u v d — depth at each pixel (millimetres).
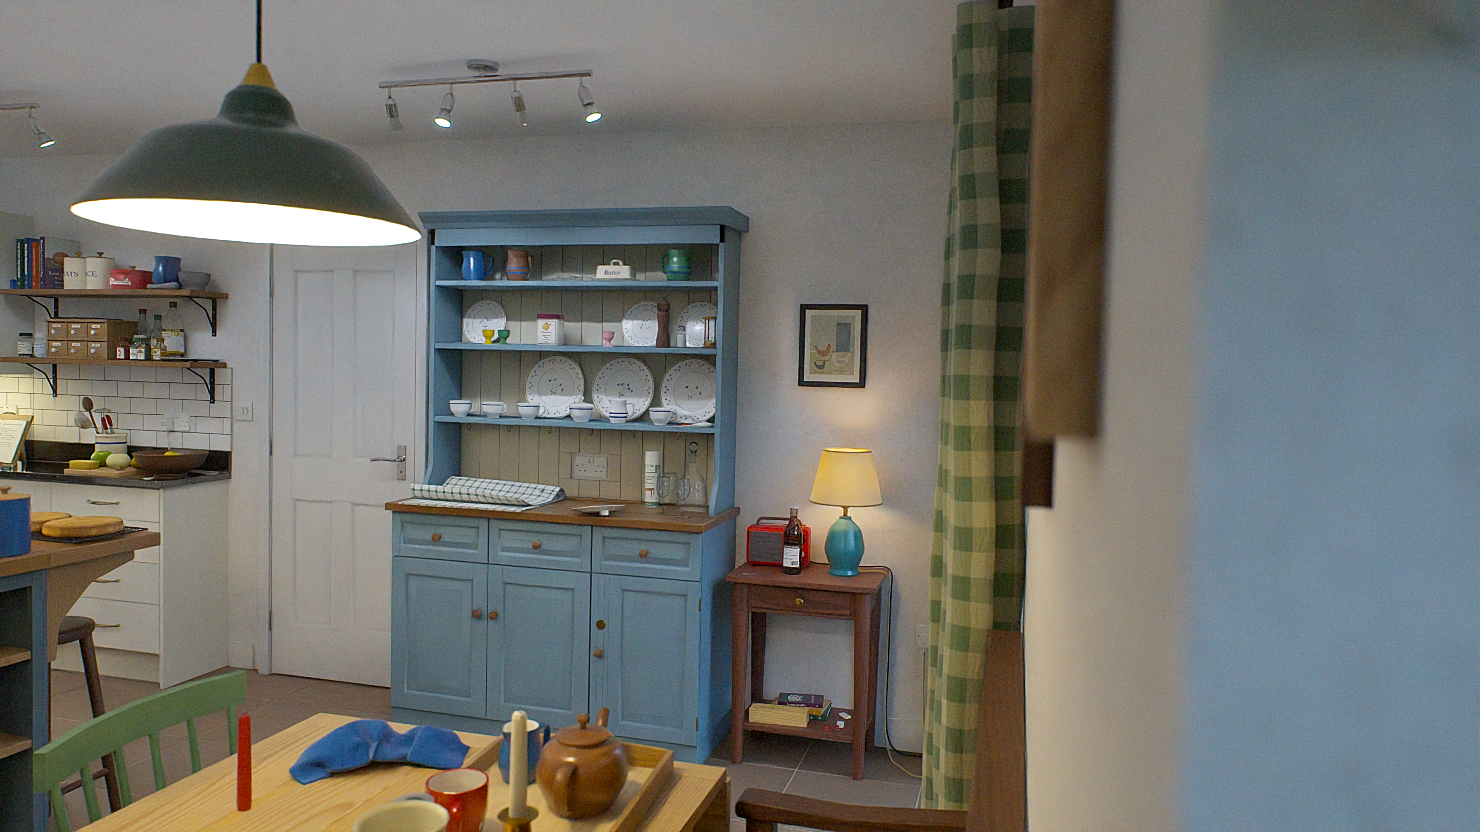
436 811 1075
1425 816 128
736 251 3862
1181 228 151
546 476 4160
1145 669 173
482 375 4223
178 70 3299
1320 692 130
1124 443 221
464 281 4003
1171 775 142
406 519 3842
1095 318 282
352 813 1547
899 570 3800
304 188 1077
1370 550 128
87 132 4274
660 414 3826
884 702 3726
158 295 4453
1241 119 130
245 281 4550
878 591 3743
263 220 1361
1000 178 1801
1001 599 1813
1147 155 197
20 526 2590
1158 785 154
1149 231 190
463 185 4237
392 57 3099
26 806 2672
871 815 1735
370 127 4052
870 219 3783
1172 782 141
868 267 3791
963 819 1696
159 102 3729
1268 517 131
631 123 3876
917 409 3761
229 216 1339
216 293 4507
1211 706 134
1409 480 127
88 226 4779
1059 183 284
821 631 3889
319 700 4207
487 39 2902
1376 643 128
